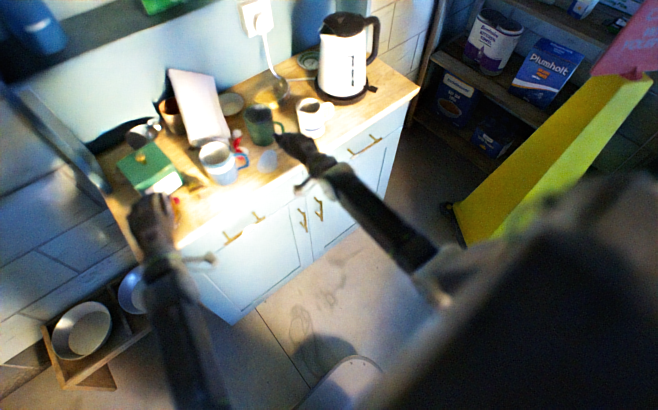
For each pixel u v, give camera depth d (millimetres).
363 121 1002
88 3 706
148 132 895
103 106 865
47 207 964
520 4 1256
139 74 871
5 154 804
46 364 1434
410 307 1591
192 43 908
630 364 125
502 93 1565
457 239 1724
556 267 146
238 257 1102
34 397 1401
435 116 2073
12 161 825
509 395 120
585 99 983
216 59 987
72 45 644
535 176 1193
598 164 1723
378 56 1531
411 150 2109
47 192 934
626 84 875
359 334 1528
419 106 2185
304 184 694
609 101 915
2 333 1163
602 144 1060
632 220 187
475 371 124
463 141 1962
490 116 1771
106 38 656
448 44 1785
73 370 1186
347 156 1115
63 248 1095
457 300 194
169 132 982
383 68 1135
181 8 712
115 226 1177
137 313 1233
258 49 1060
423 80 1858
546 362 126
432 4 1533
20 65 612
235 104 1037
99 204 1076
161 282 522
